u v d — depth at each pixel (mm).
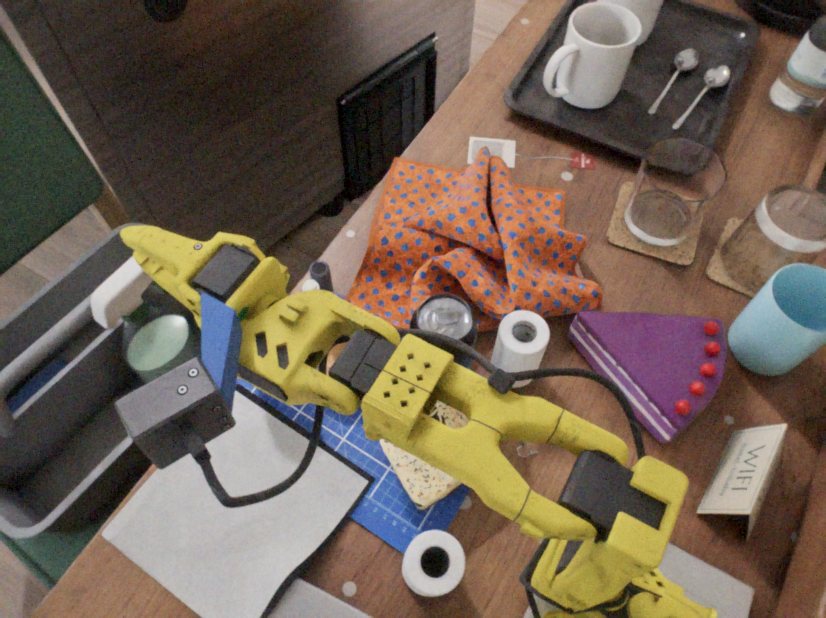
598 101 790
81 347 938
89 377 832
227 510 559
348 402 336
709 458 588
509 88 801
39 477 843
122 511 558
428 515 558
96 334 949
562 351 641
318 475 572
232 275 349
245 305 350
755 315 580
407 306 660
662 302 671
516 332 591
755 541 552
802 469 584
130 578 533
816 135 793
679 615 444
